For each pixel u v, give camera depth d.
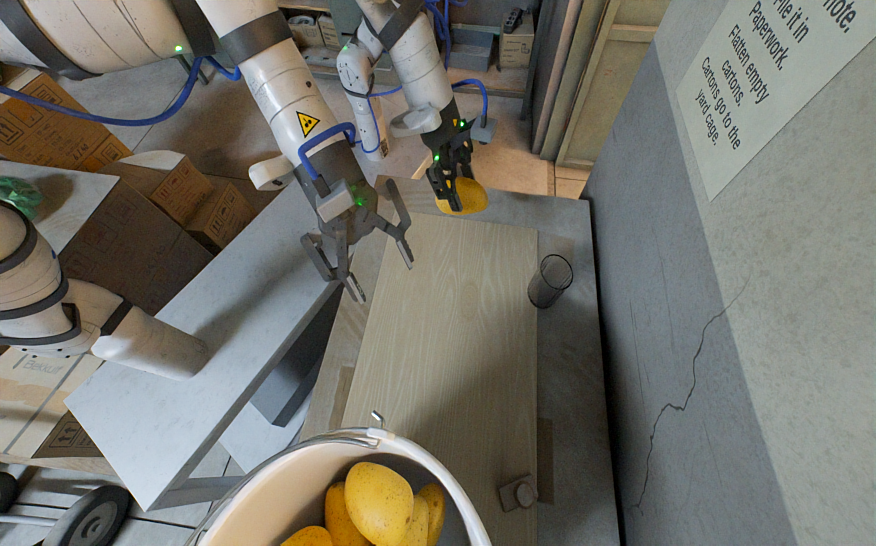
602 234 0.748
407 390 0.612
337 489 0.430
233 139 2.174
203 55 0.366
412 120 0.461
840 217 0.272
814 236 0.289
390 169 1.120
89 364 1.148
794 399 0.291
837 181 0.277
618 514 0.559
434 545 0.467
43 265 0.456
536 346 0.643
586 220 0.777
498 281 0.708
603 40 1.413
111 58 0.319
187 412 0.788
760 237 0.337
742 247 0.357
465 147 0.582
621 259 0.638
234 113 2.289
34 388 1.121
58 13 0.291
